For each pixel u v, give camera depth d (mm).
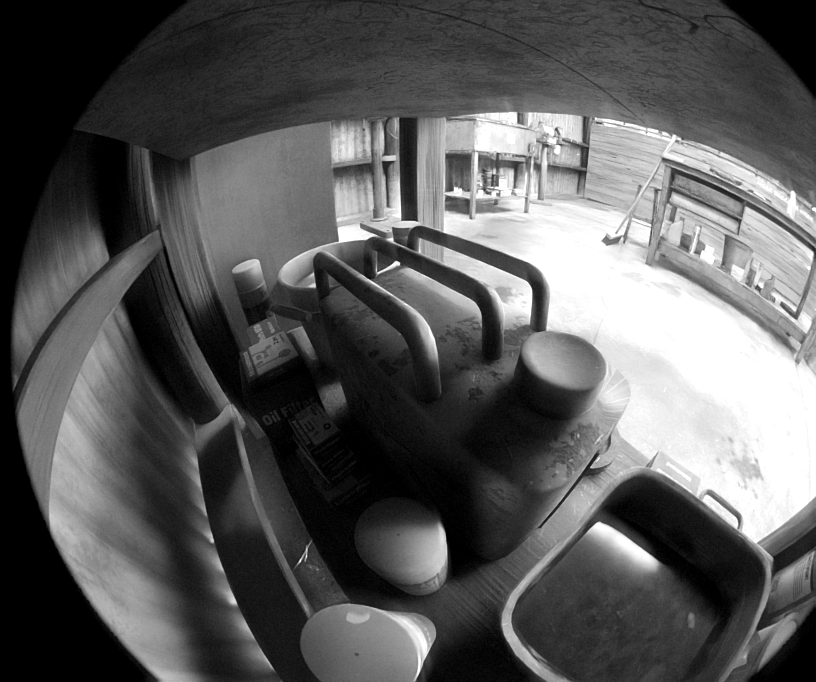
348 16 59
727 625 102
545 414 186
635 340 1033
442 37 101
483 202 3064
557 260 1652
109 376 243
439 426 195
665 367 906
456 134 1988
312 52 93
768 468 489
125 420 258
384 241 305
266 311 518
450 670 173
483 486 181
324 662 62
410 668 67
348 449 334
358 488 340
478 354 248
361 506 345
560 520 331
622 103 183
